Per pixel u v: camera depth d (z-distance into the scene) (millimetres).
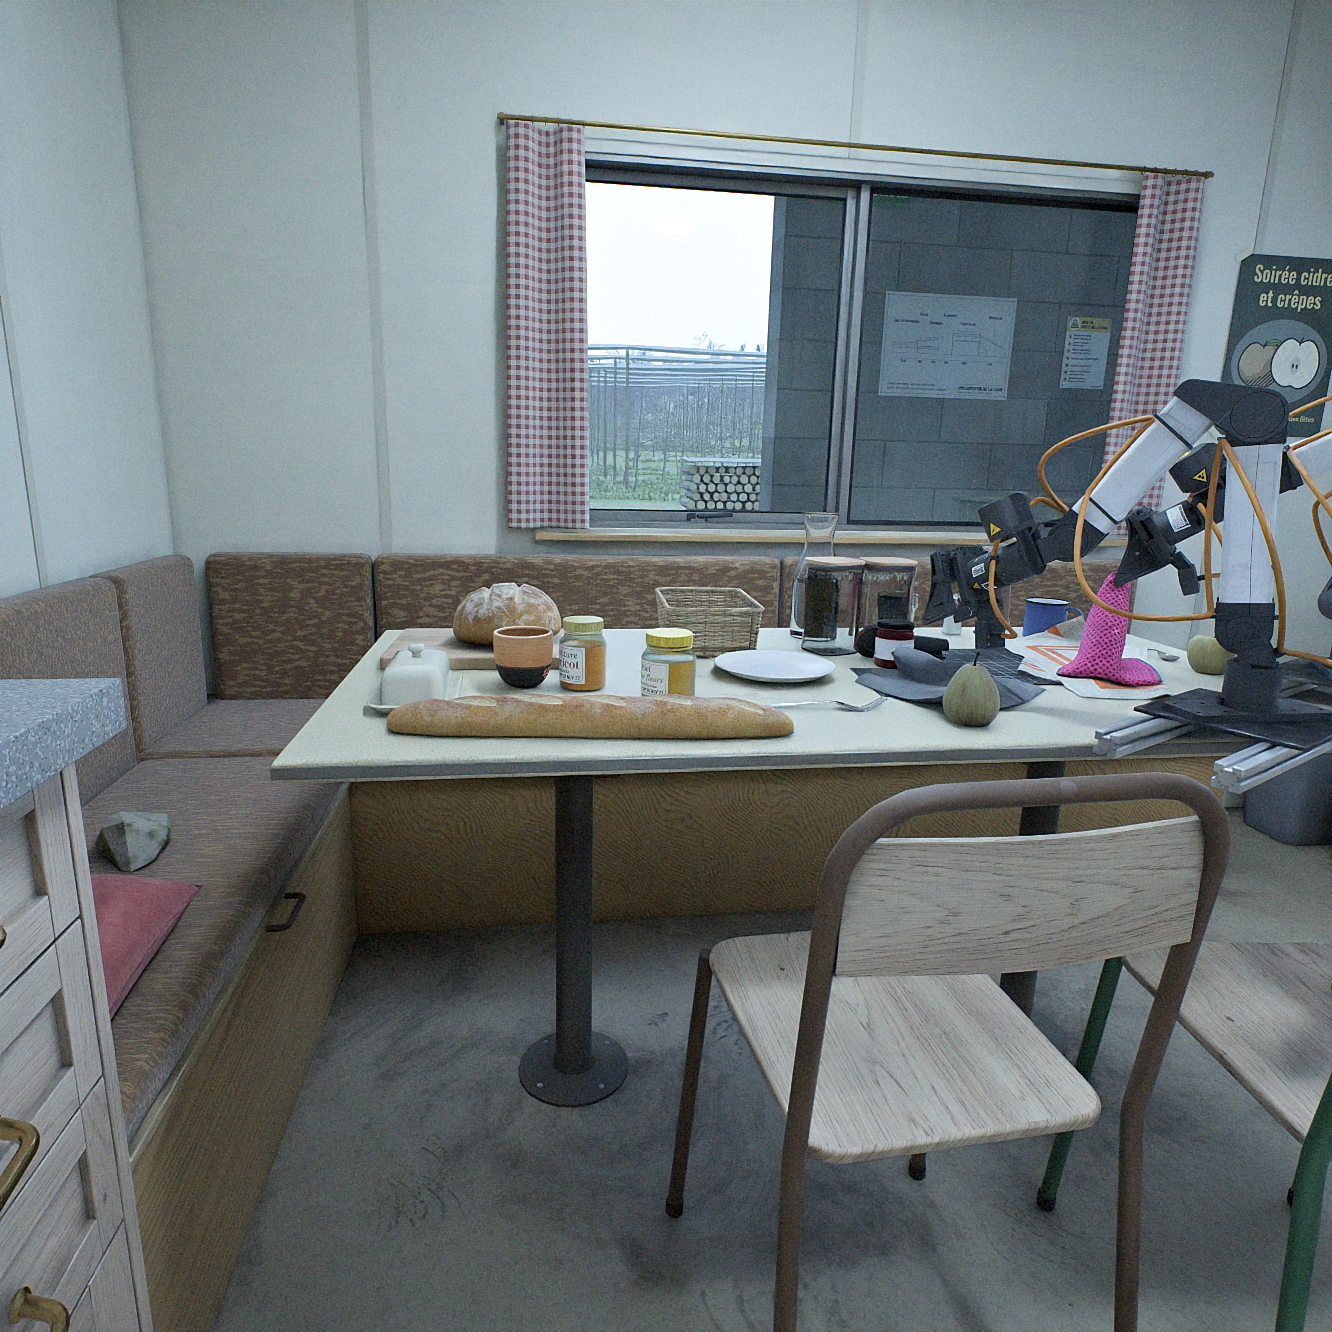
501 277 2168
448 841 1956
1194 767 2207
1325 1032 991
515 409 2189
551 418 2250
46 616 1471
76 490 1734
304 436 2185
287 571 2172
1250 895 2263
